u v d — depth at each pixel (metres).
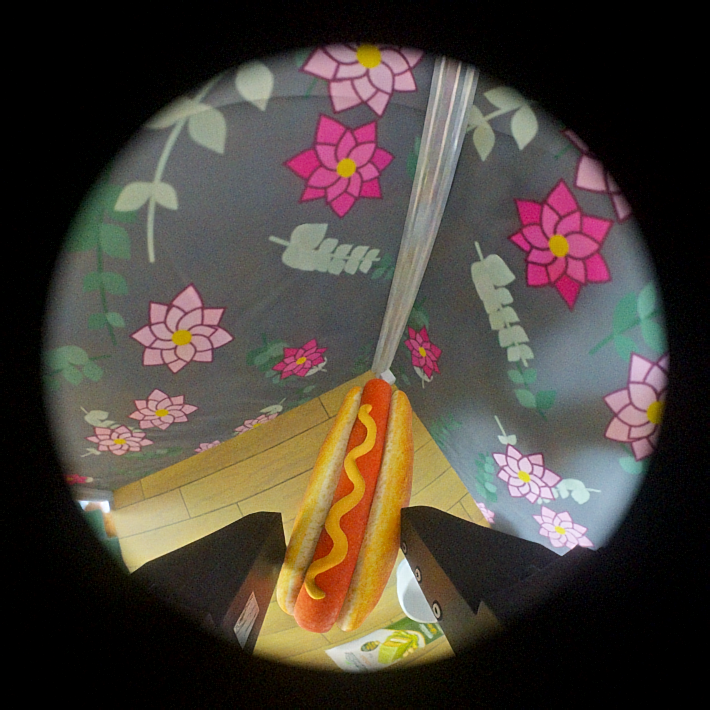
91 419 0.103
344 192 0.112
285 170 0.084
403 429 0.121
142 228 0.062
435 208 0.134
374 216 0.138
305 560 0.070
